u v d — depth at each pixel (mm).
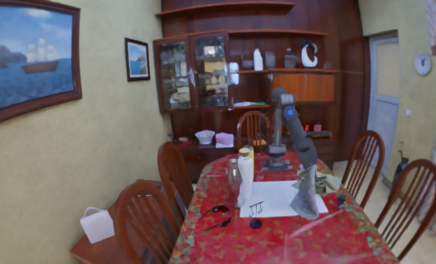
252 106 2173
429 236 773
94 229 835
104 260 713
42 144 692
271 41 2198
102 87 1222
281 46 2207
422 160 499
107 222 893
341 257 470
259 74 2347
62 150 843
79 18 813
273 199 877
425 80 1034
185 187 1094
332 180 952
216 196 949
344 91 2304
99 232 853
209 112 2551
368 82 2203
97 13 1022
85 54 996
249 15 2108
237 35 2136
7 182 430
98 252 757
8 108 449
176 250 606
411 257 723
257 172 1161
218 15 2135
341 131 2489
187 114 2581
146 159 1905
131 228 988
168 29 2226
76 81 924
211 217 792
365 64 2125
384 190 1698
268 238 639
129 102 1609
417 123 1242
